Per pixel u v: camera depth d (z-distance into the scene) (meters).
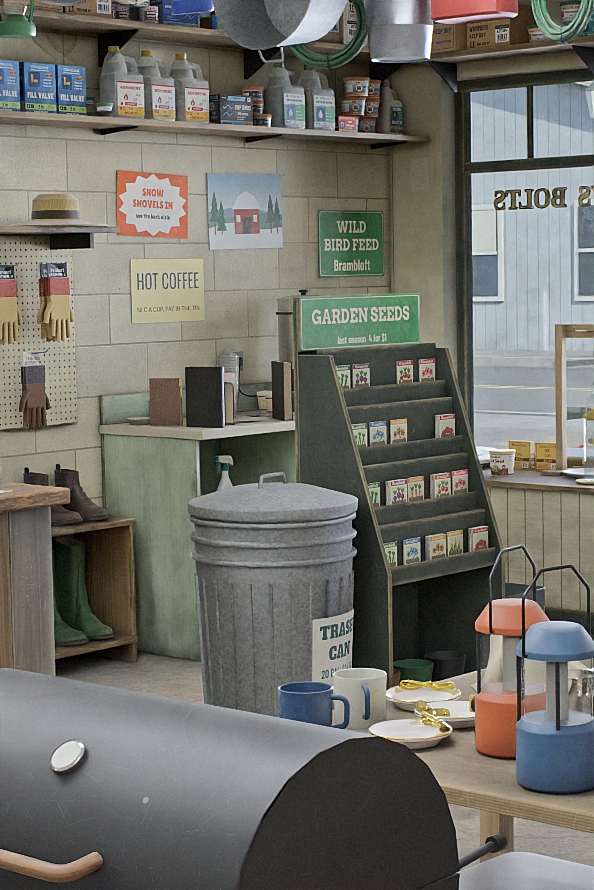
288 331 8.470
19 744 2.398
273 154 8.605
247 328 8.531
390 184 9.200
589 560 8.049
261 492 5.724
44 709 2.447
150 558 7.778
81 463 7.848
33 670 5.157
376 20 7.178
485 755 2.923
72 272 7.736
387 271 9.225
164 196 8.119
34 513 5.135
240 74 8.428
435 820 2.331
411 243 9.145
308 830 2.160
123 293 7.977
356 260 9.049
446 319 9.072
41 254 7.614
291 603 5.646
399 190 9.168
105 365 7.921
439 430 6.390
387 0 7.135
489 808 2.711
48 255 7.640
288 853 2.137
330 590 5.703
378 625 5.996
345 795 2.205
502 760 2.894
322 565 5.680
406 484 6.168
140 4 7.764
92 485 7.898
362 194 9.065
